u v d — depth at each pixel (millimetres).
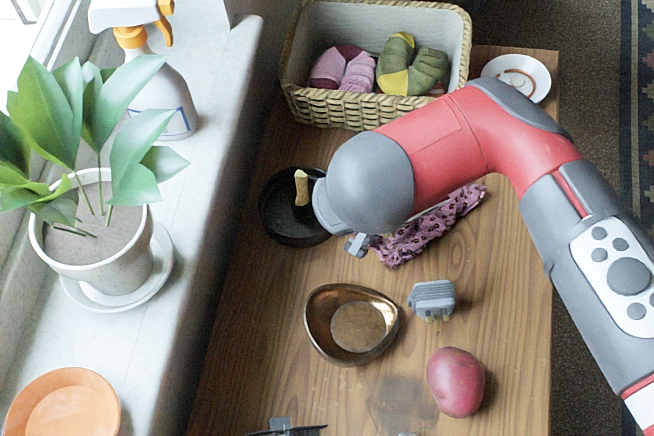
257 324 1083
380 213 708
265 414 1018
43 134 770
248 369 1051
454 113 708
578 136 2112
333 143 1227
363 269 1113
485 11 2365
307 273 1116
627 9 2318
